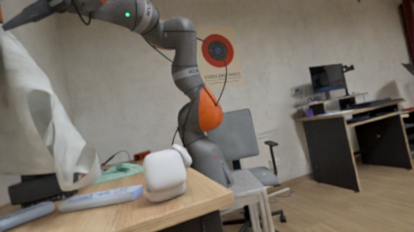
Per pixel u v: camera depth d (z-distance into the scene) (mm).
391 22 3504
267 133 2478
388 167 2474
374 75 3221
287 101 2626
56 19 1869
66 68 1869
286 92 2636
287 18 2768
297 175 2559
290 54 2721
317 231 1508
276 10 2722
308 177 2595
